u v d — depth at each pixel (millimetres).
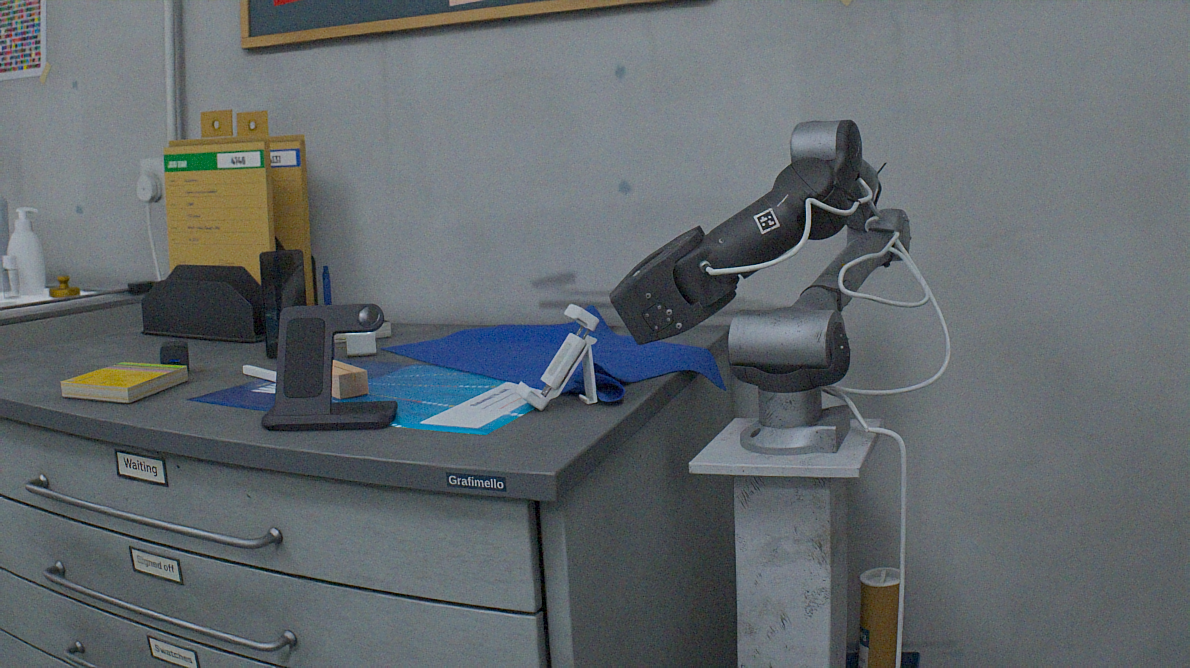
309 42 1870
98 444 1077
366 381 1190
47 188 2114
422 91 1778
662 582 1141
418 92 1780
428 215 1760
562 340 1464
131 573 1055
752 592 965
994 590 1376
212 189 1701
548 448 936
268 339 1433
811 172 1095
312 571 961
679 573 1209
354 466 930
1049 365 1382
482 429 1015
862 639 1310
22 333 1576
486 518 895
